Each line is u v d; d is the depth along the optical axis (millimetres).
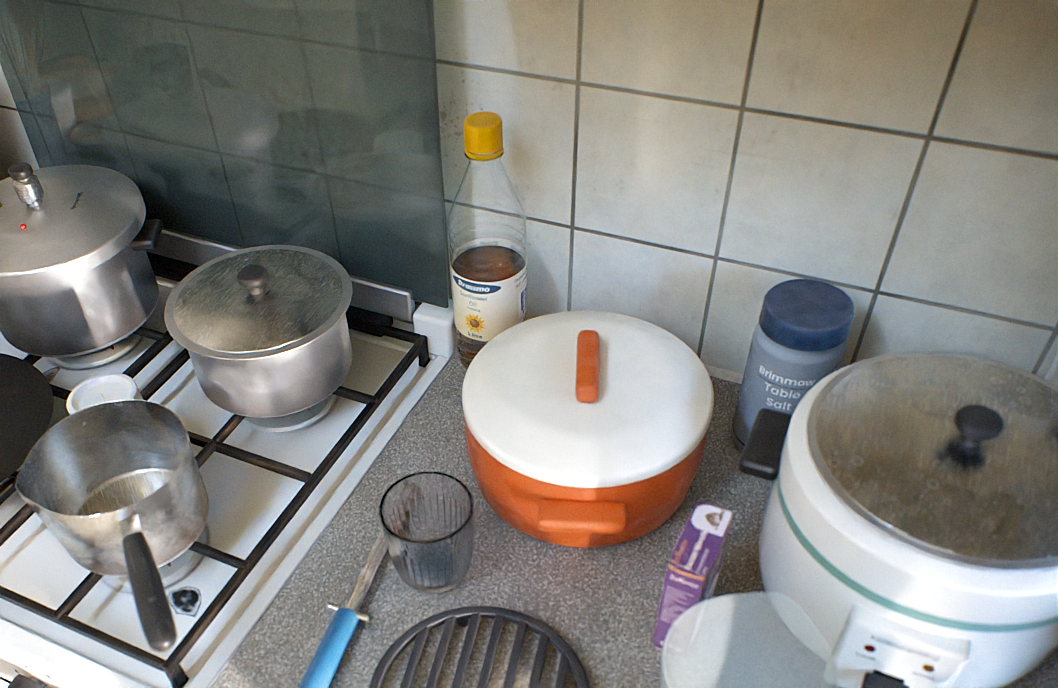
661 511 824
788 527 709
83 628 810
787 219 843
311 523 925
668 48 784
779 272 884
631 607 806
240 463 987
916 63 708
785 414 763
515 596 821
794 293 817
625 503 789
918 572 617
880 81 728
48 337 1030
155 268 1180
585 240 957
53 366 1115
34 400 998
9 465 932
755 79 770
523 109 884
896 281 838
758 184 832
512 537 865
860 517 637
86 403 898
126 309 1053
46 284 980
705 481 897
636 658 772
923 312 847
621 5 776
